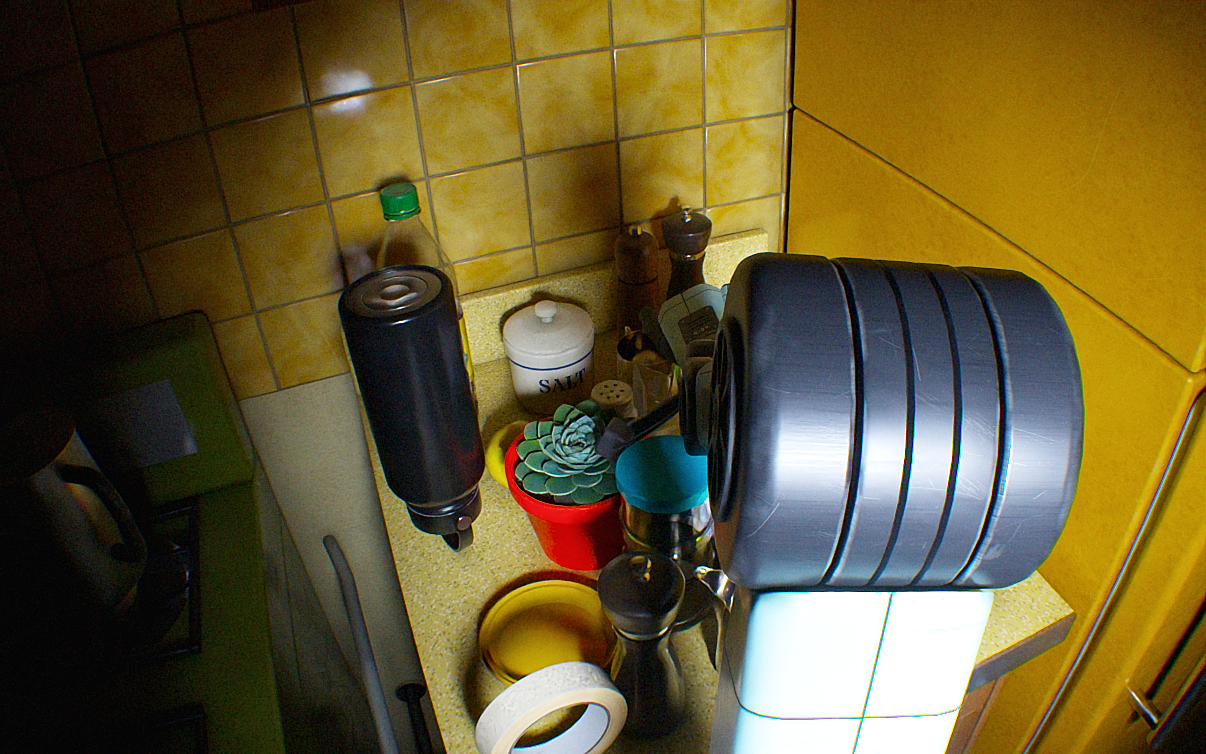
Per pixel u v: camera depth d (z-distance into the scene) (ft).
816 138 3.191
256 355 3.130
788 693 0.821
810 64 3.080
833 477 0.703
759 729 0.846
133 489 2.892
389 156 2.927
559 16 2.878
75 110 2.385
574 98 3.069
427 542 2.675
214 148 2.664
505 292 3.319
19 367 2.634
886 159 2.811
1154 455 1.976
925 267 0.810
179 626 2.529
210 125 2.617
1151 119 1.731
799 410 0.700
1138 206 1.848
